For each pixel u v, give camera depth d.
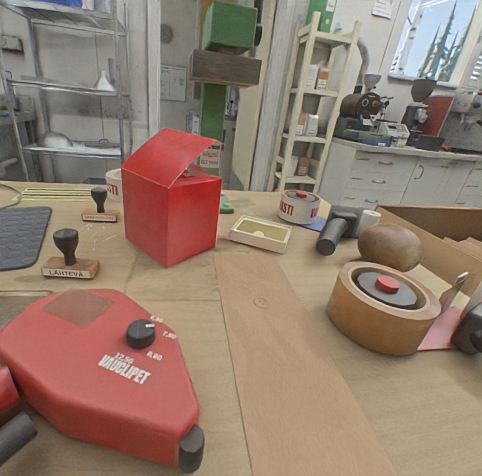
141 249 0.403
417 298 0.294
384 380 0.245
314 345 0.271
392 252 0.383
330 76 2.244
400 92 2.421
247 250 0.440
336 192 2.150
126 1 1.775
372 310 0.258
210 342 0.263
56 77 1.887
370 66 2.268
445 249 0.462
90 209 0.481
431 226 0.679
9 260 0.337
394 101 2.449
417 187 2.188
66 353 0.188
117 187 0.557
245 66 0.380
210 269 0.379
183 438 0.156
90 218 0.467
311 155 2.491
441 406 0.228
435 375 0.256
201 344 0.260
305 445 0.188
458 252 0.442
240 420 0.200
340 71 2.241
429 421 0.215
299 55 2.126
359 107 2.066
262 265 0.399
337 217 0.501
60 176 2.191
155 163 0.353
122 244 0.414
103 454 0.172
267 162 2.471
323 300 0.342
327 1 1.747
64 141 1.773
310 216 0.554
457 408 0.228
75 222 0.463
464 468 0.185
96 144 1.900
